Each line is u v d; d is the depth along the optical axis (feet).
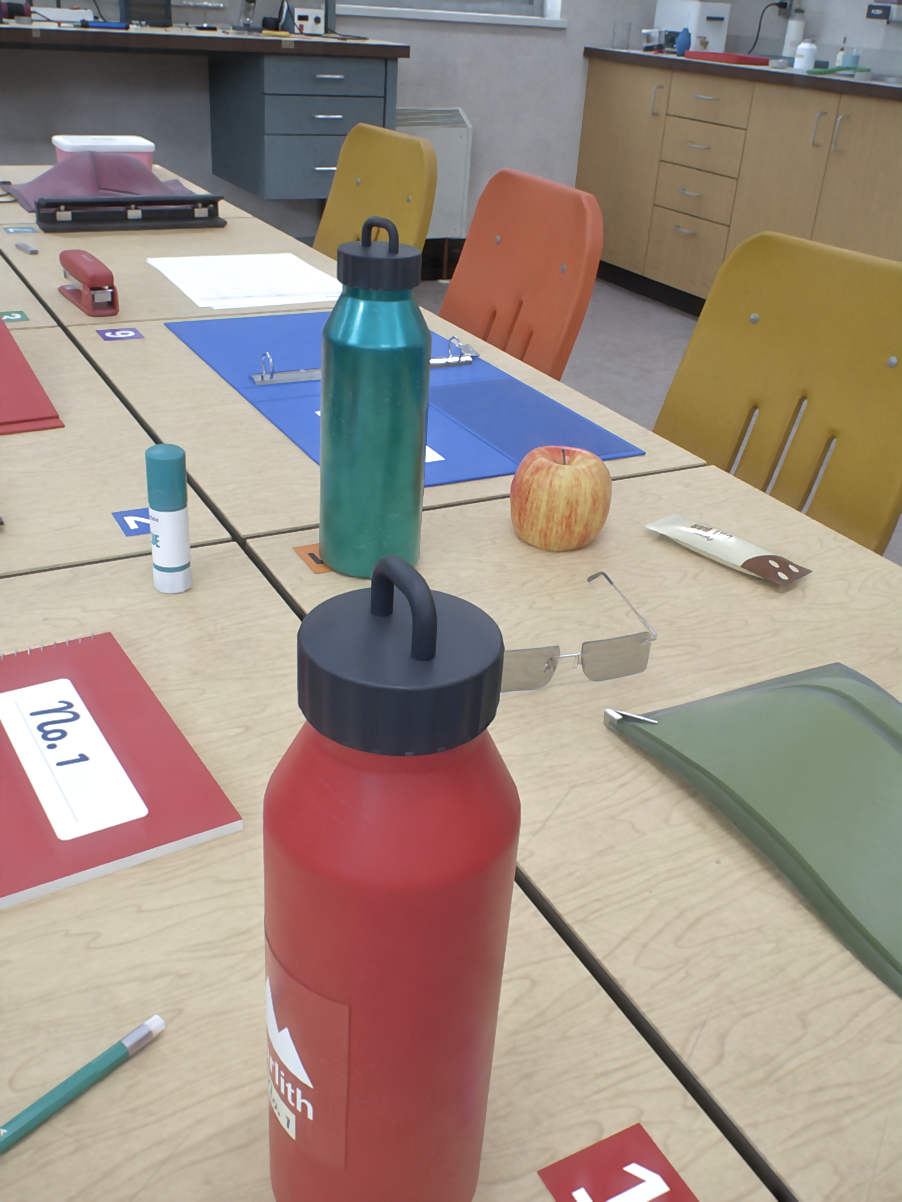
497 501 3.007
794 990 1.565
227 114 12.631
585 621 2.457
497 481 3.130
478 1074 1.113
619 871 1.757
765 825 1.795
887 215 11.414
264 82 11.541
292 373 3.767
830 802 1.773
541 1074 1.416
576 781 1.952
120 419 3.369
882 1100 1.414
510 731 2.072
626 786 1.949
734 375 5.234
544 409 3.669
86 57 12.267
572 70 15.087
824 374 4.918
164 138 13.022
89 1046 1.409
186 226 5.917
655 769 1.998
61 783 1.821
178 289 4.789
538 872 1.743
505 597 2.531
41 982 1.492
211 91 12.956
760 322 5.130
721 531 2.788
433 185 7.211
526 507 2.713
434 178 7.199
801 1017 1.523
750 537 2.907
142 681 2.097
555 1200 1.266
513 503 2.759
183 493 2.355
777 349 5.087
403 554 2.559
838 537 2.943
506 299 6.328
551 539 2.720
